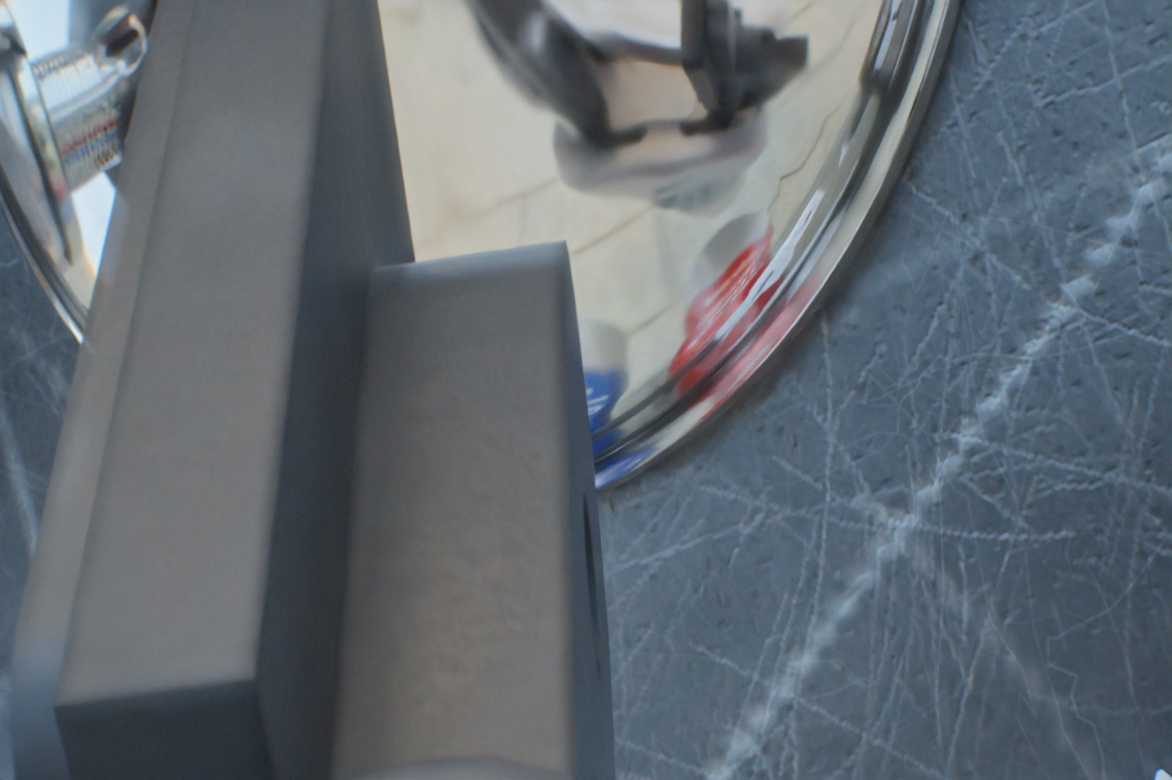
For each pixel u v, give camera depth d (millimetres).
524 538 71
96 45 225
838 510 216
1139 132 205
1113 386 206
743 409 219
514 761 56
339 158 77
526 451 74
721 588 220
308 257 69
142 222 73
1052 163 208
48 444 247
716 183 206
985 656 211
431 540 72
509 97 208
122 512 61
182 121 75
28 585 61
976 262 210
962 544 211
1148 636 206
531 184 209
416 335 80
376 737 66
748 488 219
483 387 77
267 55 77
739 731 220
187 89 76
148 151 76
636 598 223
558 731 65
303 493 65
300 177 71
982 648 211
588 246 209
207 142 74
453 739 66
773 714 218
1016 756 210
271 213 70
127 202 74
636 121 206
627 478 219
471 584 70
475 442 75
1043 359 208
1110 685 207
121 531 60
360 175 82
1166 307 204
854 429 215
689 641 221
